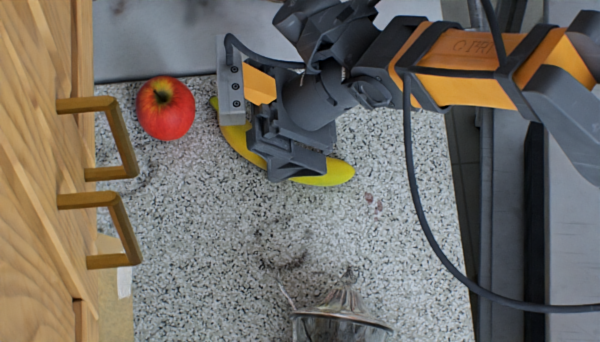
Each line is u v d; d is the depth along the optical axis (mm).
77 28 908
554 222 1405
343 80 1287
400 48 1241
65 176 805
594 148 1067
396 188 1471
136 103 1472
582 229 1401
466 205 2444
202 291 1430
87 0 951
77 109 780
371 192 1470
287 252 1445
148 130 1467
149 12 1574
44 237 741
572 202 1413
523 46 1102
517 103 1111
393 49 1241
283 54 1547
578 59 1103
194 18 1570
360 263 1438
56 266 781
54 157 761
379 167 1482
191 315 1419
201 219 1463
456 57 1165
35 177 698
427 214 1458
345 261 1439
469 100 1185
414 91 1210
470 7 1672
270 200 1470
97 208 1471
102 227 1462
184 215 1465
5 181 663
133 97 1525
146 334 1412
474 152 2485
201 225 1460
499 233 2258
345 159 1487
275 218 1461
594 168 1093
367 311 1348
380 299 1421
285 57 1546
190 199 1473
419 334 1405
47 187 731
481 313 2215
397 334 1405
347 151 1491
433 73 1153
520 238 2254
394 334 1405
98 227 1462
